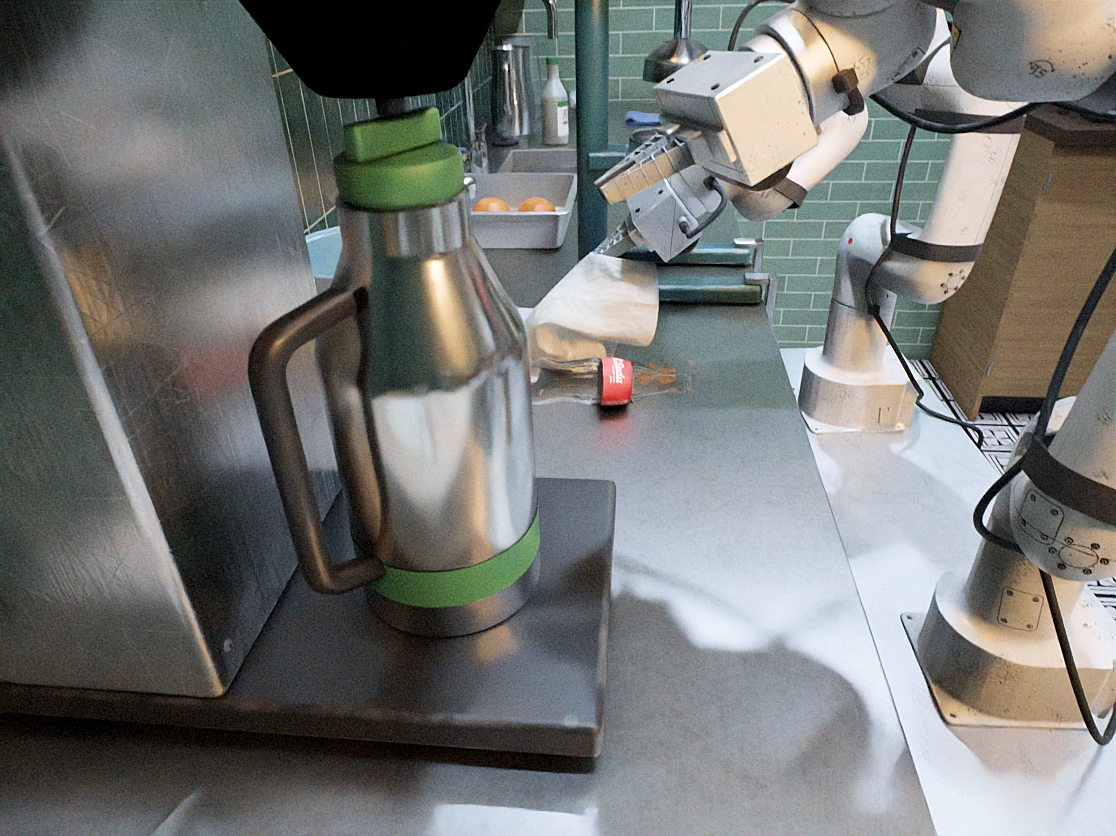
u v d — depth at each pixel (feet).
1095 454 1.449
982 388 7.776
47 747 1.592
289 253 1.738
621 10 7.537
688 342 3.133
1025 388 7.727
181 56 1.308
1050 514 1.558
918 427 3.450
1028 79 1.493
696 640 1.790
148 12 1.217
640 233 2.724
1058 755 2.052
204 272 1.399
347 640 1.649
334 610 1.726
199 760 1.557
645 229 2.673
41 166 1.009
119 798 1.491
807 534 2.098
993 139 2.552
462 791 1.484
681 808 1.442
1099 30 1.385
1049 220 6.835
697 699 1.650
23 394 1.150
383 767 1.533
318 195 3.611
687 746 1.553
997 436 7.743
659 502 2.238
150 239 1.240
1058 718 2.105
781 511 2.186
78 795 1.498
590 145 3.372
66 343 1.094
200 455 1.404
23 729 1.632
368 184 1.230
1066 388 7.681
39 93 1.001
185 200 1.333
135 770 1.542
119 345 1.174
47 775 1.537
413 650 1.620
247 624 1.597
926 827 1.396
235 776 1.524
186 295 1.345
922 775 2.015
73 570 1.349
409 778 1.510
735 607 1.875
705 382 2.843
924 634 2.294
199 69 1.362
